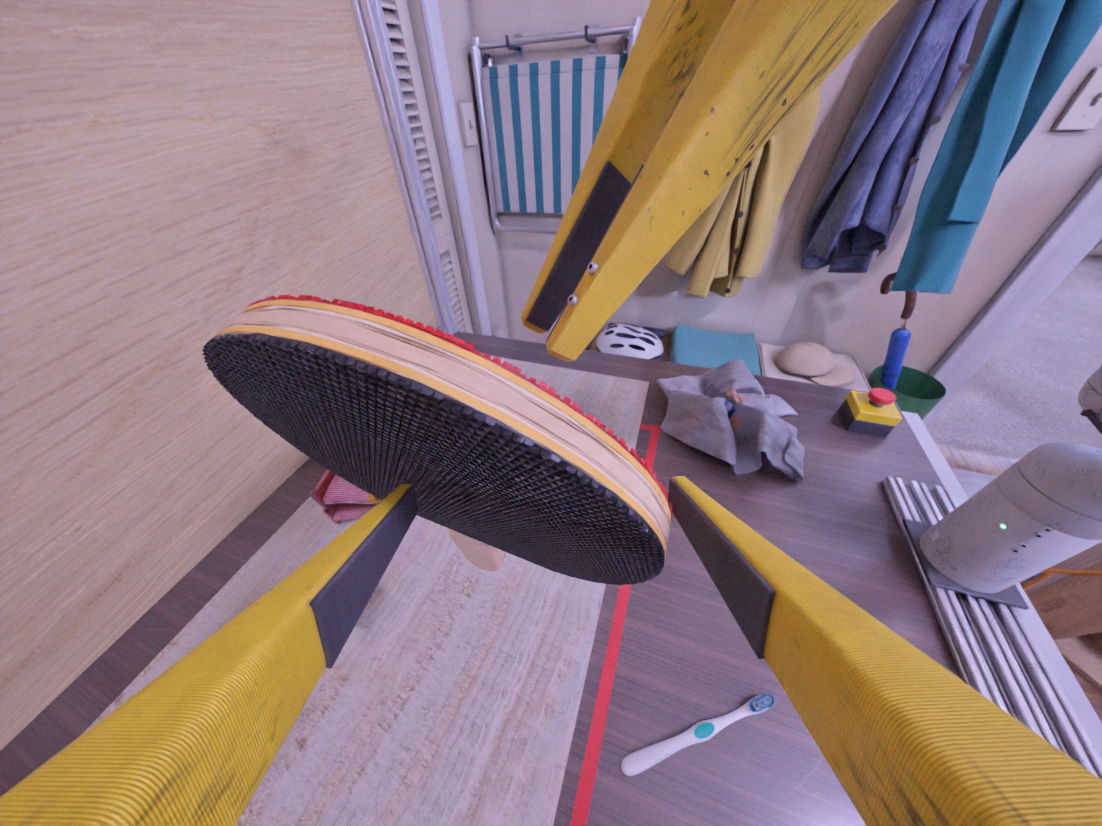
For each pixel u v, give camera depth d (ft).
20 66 1.099
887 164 2.904
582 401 2.682
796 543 1.782
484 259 4.795
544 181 4.176
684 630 1.524
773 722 1.286
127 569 1.598
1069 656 3.202
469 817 1.151
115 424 1.473
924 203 2.862
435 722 1.336
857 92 3.033
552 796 1.177
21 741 1.345
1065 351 6.723
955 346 3.934
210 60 1.529
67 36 1.171
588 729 1.301
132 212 1.401
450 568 1.779
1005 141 2.480
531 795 1.181
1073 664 3.170
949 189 2.726
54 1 1.132
